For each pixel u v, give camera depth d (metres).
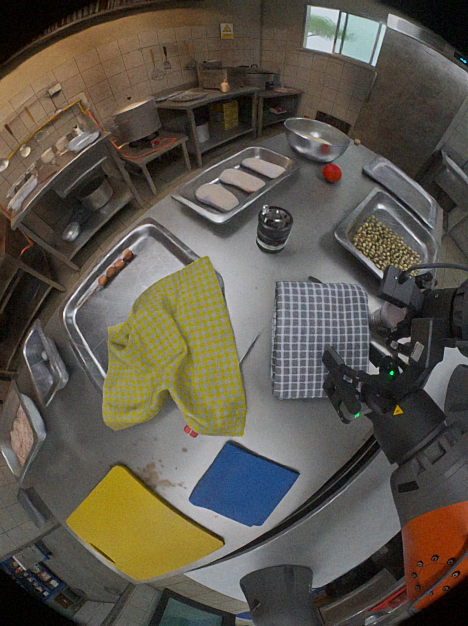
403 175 0.470
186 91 1.066
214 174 0.419
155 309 0.311
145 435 0.292
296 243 0.381
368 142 1.065
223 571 0.245
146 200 1.524
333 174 0.401
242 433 0.292
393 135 0.826
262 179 0.435
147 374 0.312
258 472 0.266
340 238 0.340
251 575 0.229
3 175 0.481
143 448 0.285
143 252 0.383
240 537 0.229
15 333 1.033
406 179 0.471
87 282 0.356
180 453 0.284
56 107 0.433
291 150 0.482
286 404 0.304
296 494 0.257
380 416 0.144
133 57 0.470
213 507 0.242
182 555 0.199
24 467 0.188
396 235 0.384
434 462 0.071
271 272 0.365
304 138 0.381
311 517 0.305
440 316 0.153
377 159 0.472
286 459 0.278
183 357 0.296
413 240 0.390
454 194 0.832
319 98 1.320
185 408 0.259
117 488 0.247
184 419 0.290
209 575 0.236
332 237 0.386
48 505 0.206
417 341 0.125
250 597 0.145
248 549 0.285
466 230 1.154
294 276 0.362
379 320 0.304
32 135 0.466
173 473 0.273
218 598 0.498
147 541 0.208
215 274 0.342
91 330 0.342
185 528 0.227
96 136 0.694
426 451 0.083
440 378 0.379
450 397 0.340
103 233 1.448
